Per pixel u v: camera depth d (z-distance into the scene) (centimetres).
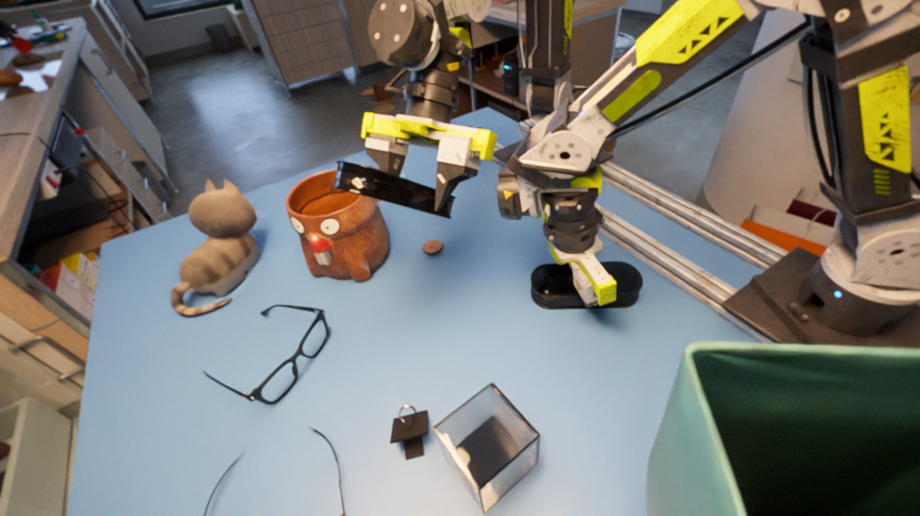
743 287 54.6
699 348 21.5
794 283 52.5
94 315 66.5
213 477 45.7
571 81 190.6
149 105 409.2
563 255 52.2
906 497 28.1
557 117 42.0
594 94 40.2
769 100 166.2
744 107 181.3
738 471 30.1
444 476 43.6
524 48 184.2
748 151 181.9
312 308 57.5
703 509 19.3
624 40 226.2
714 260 63.6
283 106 375.2
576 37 177.8
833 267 45.2
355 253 63.0
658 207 73.0
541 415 47.7
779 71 159.2
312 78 394.7
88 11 341.7
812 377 22.2
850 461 27.6
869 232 39.1
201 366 57.1
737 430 26.7
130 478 46.4
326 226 58.4
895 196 35.8
